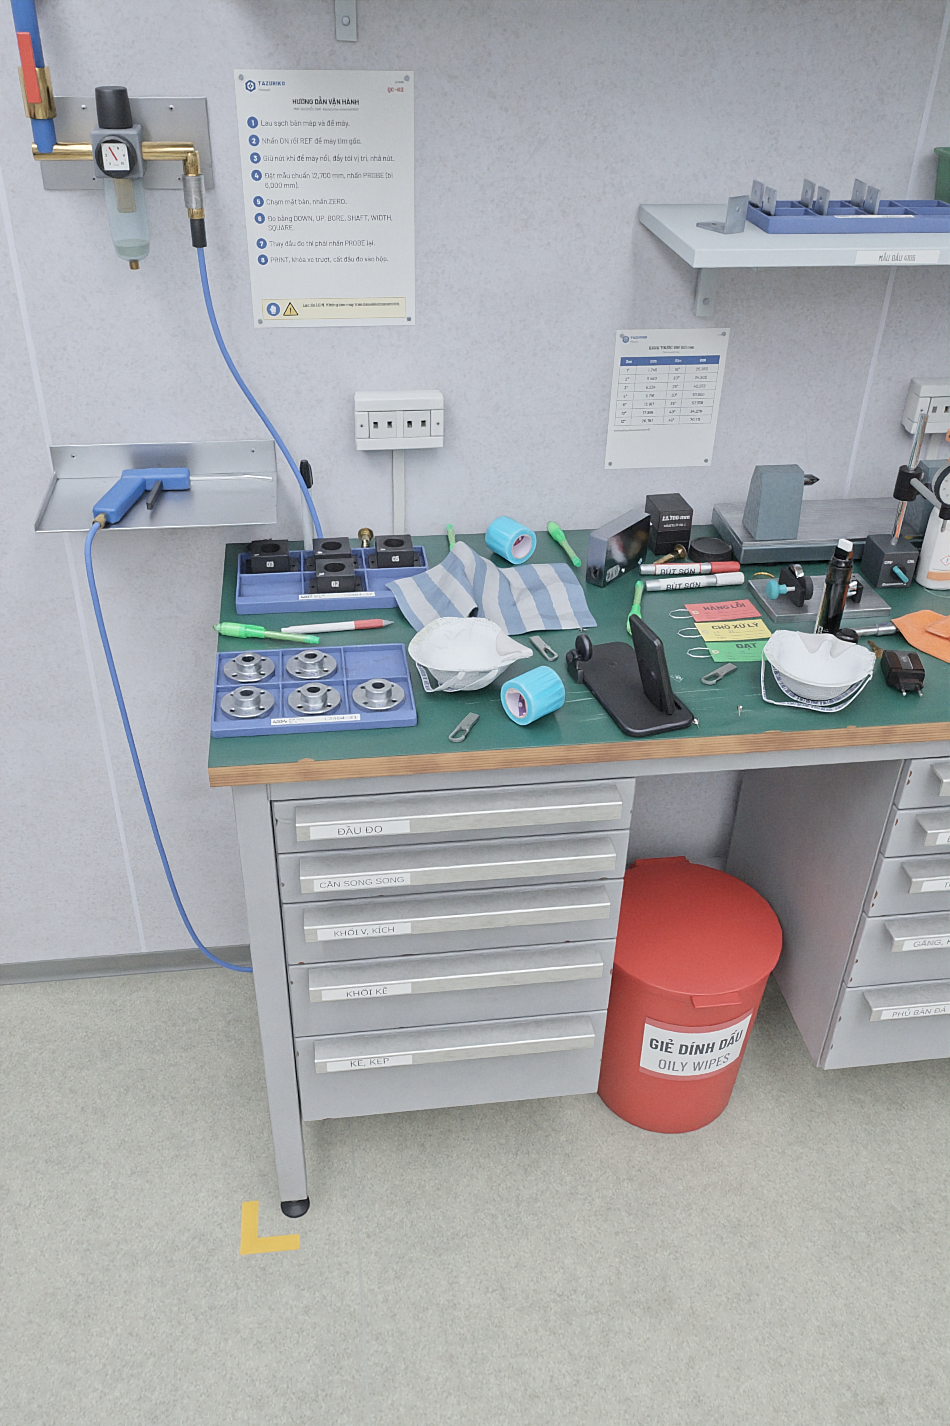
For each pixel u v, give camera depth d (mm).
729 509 1734
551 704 1320
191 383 1573
